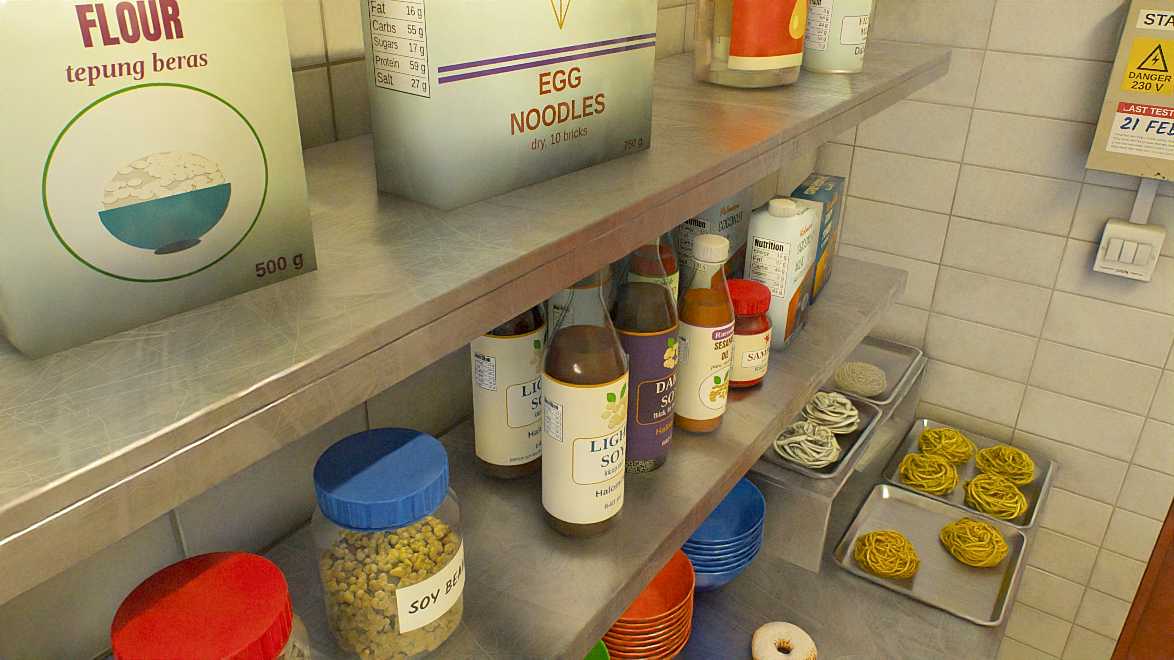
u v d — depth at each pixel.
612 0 0.615
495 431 0.831
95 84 0.354
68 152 0.354
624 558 0.761
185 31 0.375
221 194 0.410
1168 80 1.281
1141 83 1.301
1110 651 1.754
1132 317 1.513
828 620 1.291
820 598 1.331
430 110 0.529
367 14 0.538
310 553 0.760
